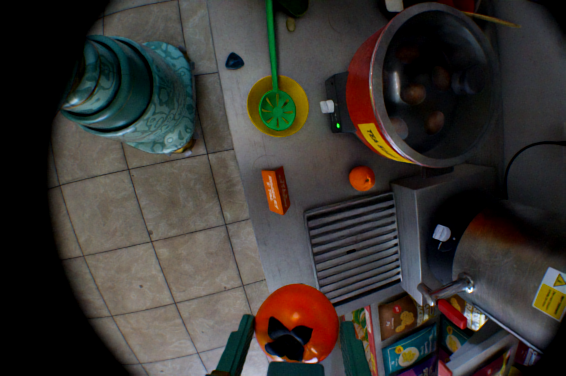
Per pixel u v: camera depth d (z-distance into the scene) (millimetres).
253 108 466
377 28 529
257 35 458
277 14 462
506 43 498
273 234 530
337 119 470
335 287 595
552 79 424
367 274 597
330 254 557
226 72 452
